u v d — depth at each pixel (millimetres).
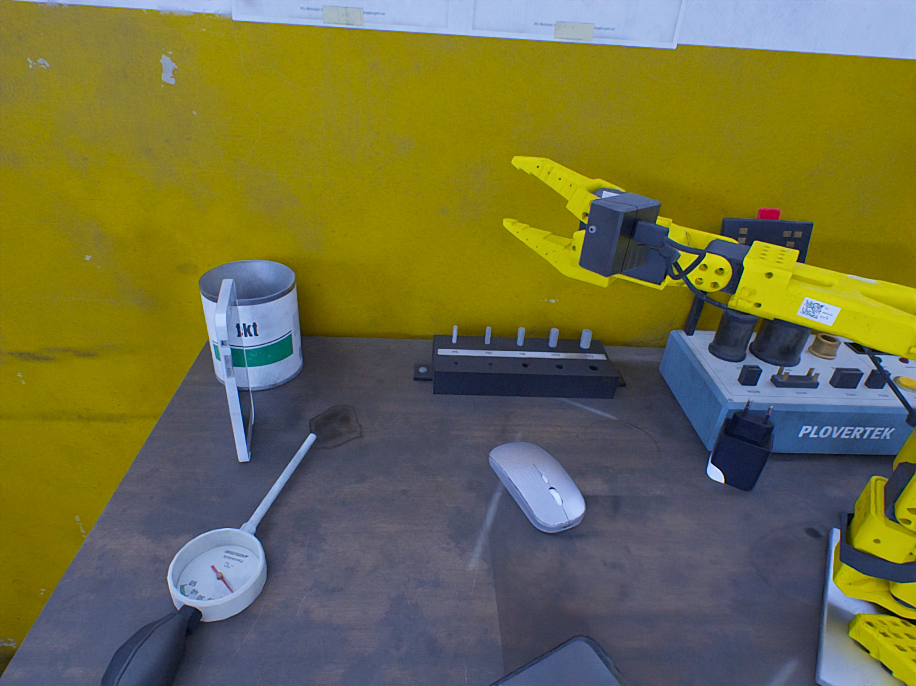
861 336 341
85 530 957
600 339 793
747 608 448
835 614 438
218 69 601
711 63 614
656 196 688
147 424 844
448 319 768
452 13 580
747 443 531
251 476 534
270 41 589
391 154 652
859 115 647
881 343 336
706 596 455
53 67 594
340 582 446
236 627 410
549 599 444
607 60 609
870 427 580
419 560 467
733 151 663
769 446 529
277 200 676
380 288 740
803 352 655
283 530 484
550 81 618
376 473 547
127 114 621
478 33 590
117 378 800
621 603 445
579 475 561
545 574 463
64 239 692
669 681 396
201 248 704
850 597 451
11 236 688
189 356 785
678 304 768
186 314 751
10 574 1009
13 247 695
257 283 679
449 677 389
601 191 421
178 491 514
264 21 578
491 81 616
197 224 688
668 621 434
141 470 532
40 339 763
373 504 514
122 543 464
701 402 606
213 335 617
